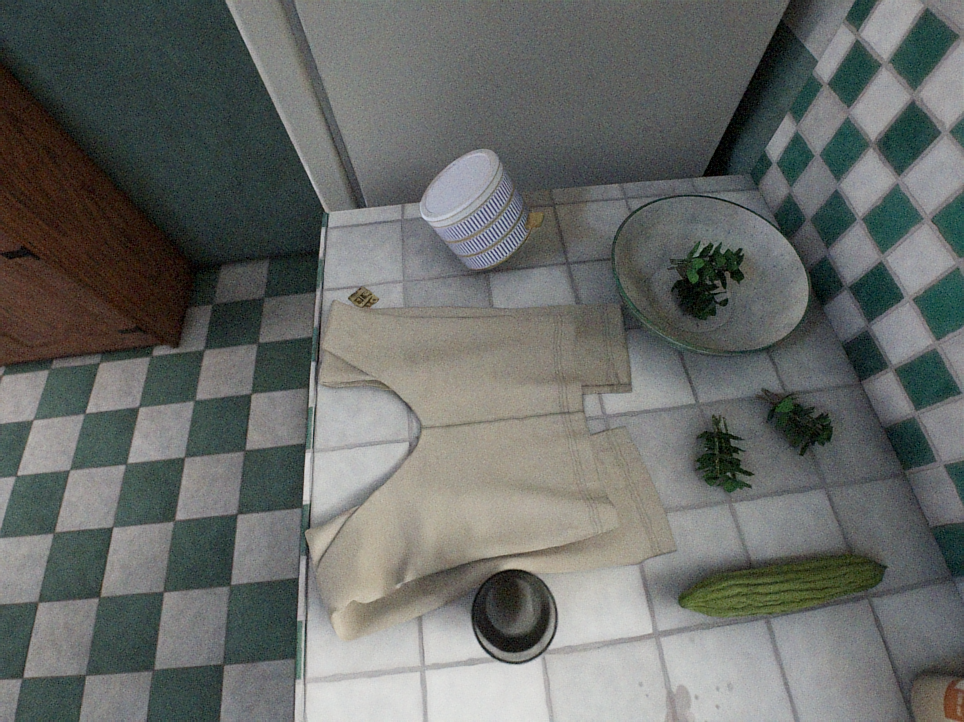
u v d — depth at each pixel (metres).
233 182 1.295
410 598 0.342
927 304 0.353
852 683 0.323
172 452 1.295
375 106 0.466
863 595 0.349
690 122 0.530
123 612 1.106
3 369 1.427
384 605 0.344
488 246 0.432
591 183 0.606
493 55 0.432
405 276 0.495
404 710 0.322
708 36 0.435
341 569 0.337
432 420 0.415
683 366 0.443
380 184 0.564
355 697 0.325
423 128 0.498
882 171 0.377
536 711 0.321
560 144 0.541
